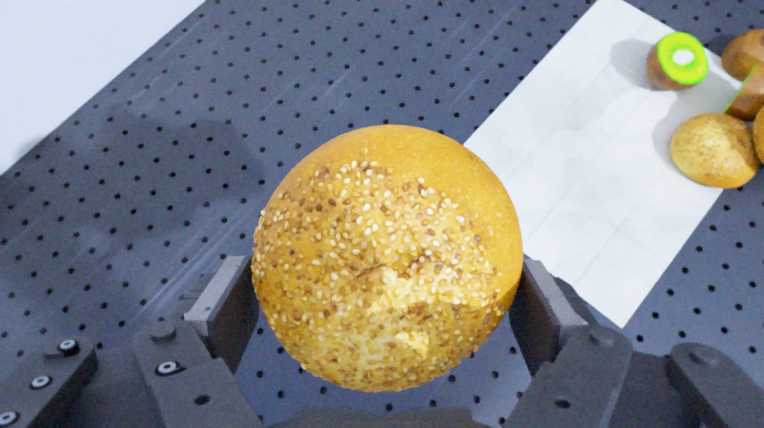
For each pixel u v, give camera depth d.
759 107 0.442
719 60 0.509
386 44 0.535
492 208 0.125
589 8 0.540
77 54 0.487
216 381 0.083
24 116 0.483
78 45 0.482
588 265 0.441
